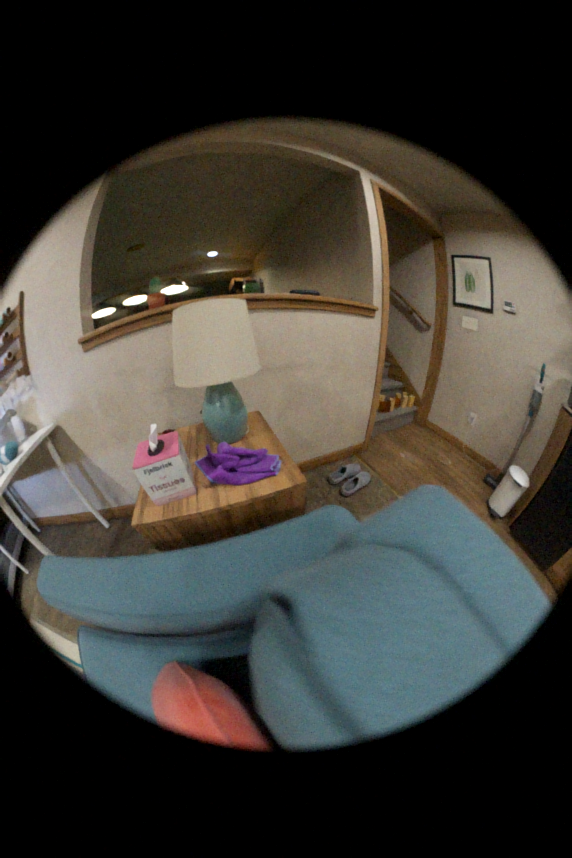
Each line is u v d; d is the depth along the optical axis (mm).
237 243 1829
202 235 1374
